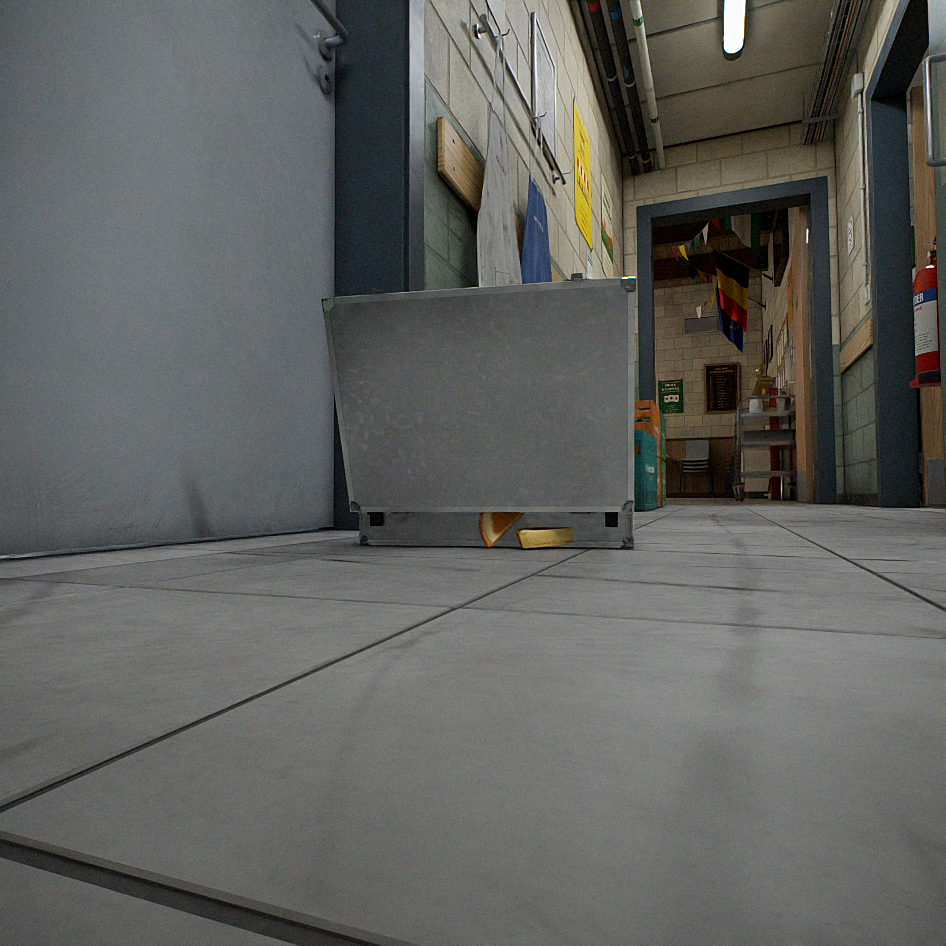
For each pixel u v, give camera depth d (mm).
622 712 219
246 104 1146
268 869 128
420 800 157
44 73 798
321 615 400
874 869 127
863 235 3414
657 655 297
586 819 147
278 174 1227
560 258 2759
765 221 8090
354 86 1398
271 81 1213
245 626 368
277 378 1213
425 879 125
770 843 137
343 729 205
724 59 3690
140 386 923
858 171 3583
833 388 4190
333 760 181
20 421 763
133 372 912
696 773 171
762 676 262
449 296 797
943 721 209
